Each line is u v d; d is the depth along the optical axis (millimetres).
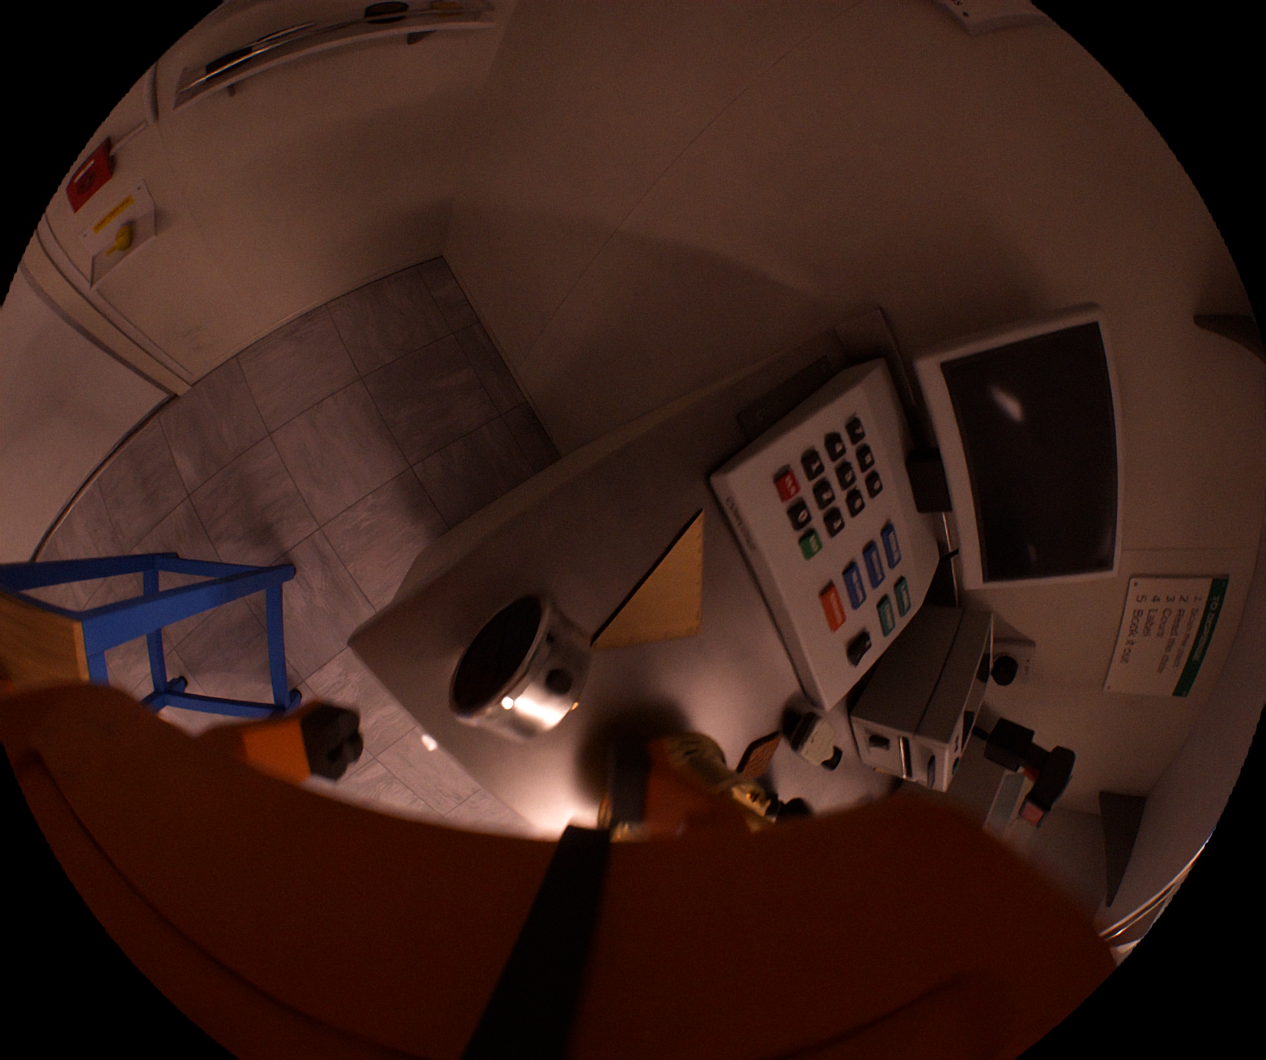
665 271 503
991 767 381
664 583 235
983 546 274
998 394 208
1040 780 244
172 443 589
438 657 172
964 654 315
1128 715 210
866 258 300
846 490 274
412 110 407
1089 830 242
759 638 282
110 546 465
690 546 246
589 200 502
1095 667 260
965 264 227
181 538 611
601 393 822
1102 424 150
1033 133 92
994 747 337
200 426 637
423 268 945
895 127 184
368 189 544
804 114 231
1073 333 140
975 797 361
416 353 952
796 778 316
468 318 1024
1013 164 129
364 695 861
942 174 187
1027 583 253
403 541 941
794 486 251
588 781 209
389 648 161
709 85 262
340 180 468
